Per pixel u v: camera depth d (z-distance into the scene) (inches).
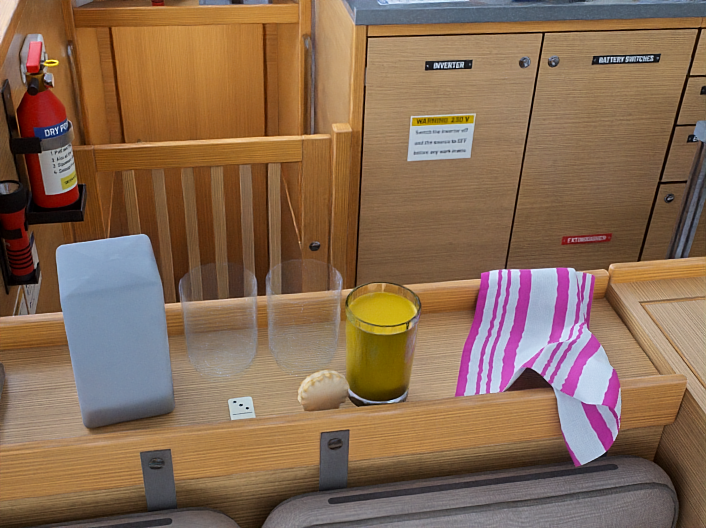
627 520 34.41
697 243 94.37
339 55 81.39
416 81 77.46
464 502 33.38
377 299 34.11
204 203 130.65
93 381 31.84
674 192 89.89
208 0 92.73
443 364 37.20
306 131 99.13
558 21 76.83
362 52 74.99
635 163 86.92
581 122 83.07
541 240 90.09
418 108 78.98
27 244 52.62
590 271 41.13
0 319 36.36
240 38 117.68
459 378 36.42
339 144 78.52
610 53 79.56
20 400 34.37
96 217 78.42
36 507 32.88
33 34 66.60
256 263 138.40
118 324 30.84
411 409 32.94
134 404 33.05
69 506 33.18
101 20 90.37
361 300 34.01
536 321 39.38
